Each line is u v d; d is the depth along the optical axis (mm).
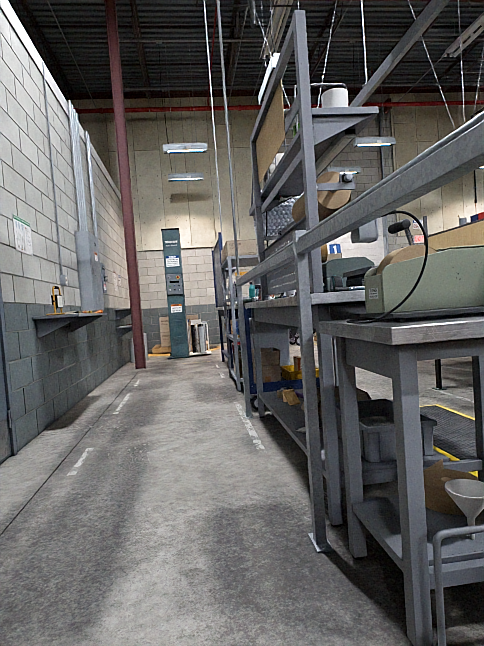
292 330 8808
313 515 1514
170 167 10442
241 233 10694
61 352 4019
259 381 3281
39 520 1863
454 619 1124
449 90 11219
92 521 1818
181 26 8010
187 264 10603
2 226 2924
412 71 10352
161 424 3326
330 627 1129
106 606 1276
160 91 10263
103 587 1367
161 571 1429
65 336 4191
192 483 2141
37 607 1294
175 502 1941
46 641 1154
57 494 2129
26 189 3439
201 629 1156
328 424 1602
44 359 3546
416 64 10121
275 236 2602
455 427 2686
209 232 10603
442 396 3553
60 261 4173
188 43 8649
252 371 3490
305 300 1473
